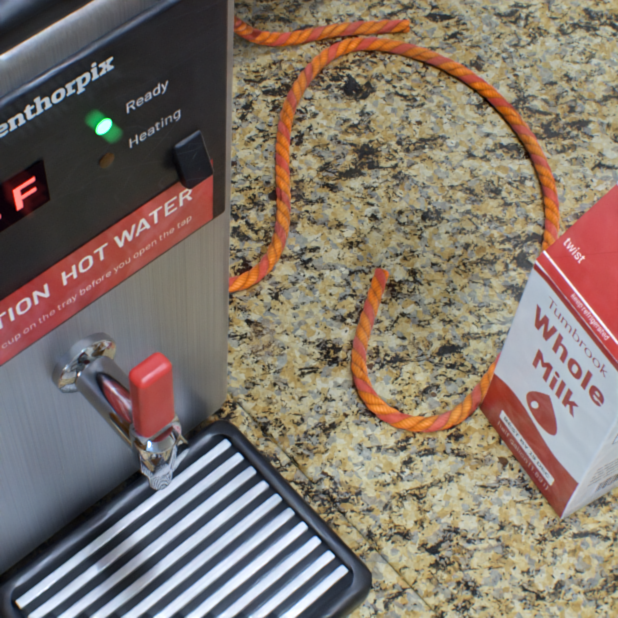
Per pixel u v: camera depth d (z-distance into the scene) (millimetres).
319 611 846
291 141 1056
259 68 1090
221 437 904
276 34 1084
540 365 838
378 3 1132
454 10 1133
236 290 980
